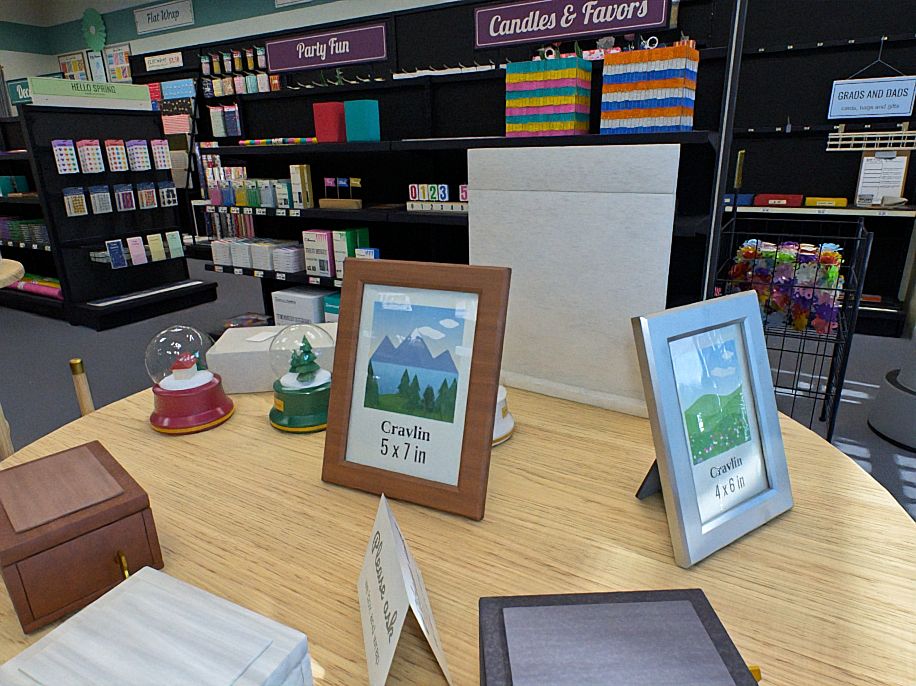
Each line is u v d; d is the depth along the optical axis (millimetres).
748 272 2088
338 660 366
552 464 585
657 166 610
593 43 4002
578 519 498
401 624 315
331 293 2785
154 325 3827
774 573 431
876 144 3383
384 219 2404
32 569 381
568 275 702
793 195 3619
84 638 294
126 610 312
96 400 2670
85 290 3880
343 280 553
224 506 529
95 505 411
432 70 4668
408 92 2590
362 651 372
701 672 267
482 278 497
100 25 6650
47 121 3550
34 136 3502
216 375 707
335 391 554
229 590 427
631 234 645
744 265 1991
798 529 479
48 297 4012
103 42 6698
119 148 3807
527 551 461
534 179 693
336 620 397
